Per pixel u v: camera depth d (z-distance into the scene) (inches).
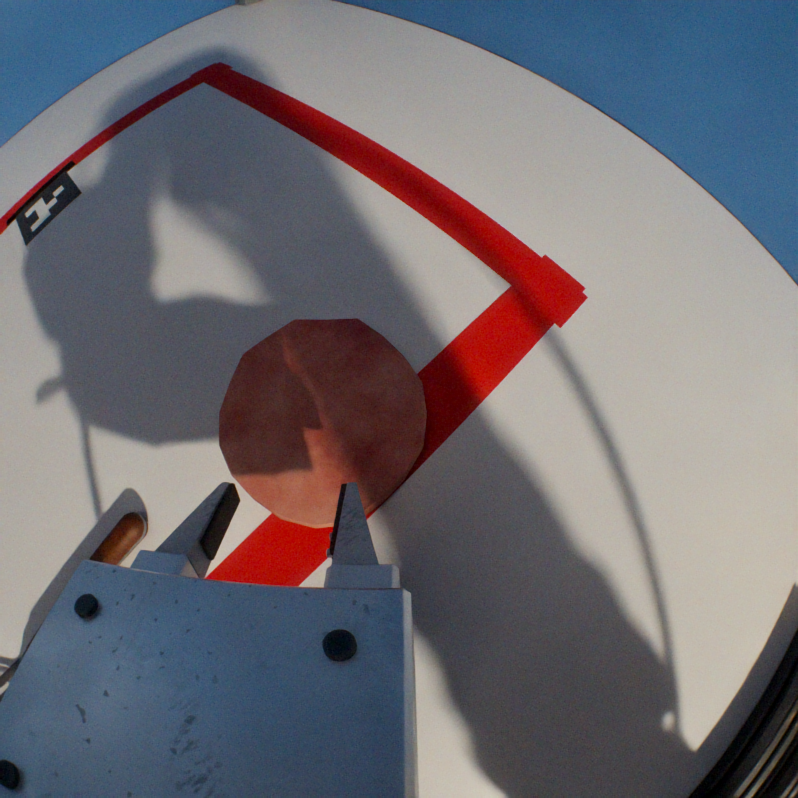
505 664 6.14
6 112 9.42
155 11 11.66
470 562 6.71
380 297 8.20
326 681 2.14
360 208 8.97
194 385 7.39
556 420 7.61
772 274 9.77
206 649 2.27
